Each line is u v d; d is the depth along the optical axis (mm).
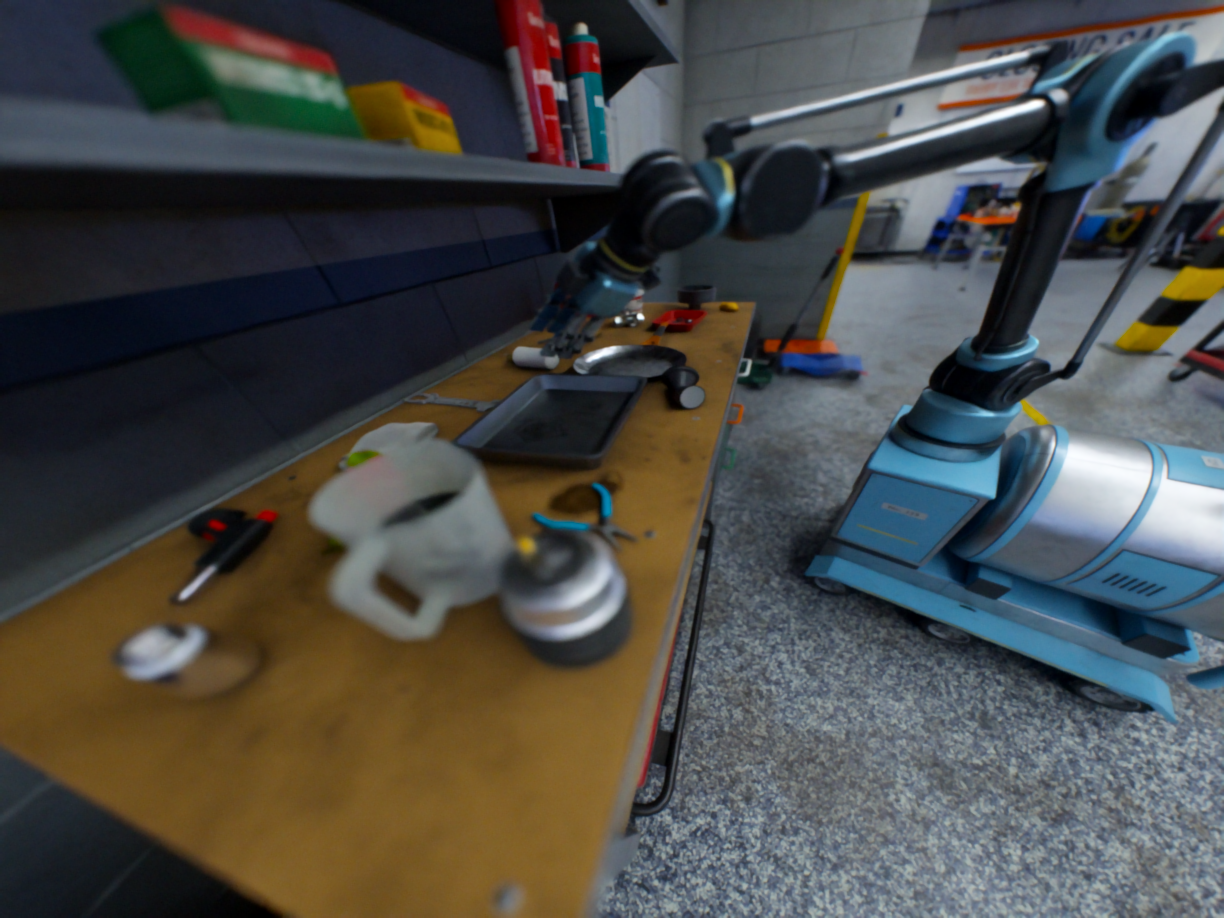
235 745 264
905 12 1802
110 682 309
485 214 888
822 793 798
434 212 757
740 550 1361
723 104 2188
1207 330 2821
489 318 962
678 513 431
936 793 786
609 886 708
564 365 869
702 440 559
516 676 291
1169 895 657
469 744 256
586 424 617
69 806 435
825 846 733
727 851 736
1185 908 644
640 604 336
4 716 291
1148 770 794
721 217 378
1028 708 900
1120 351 2579
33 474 375
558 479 501
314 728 270
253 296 513
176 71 217
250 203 450
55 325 372
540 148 551
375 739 262
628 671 289
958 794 783
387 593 365
